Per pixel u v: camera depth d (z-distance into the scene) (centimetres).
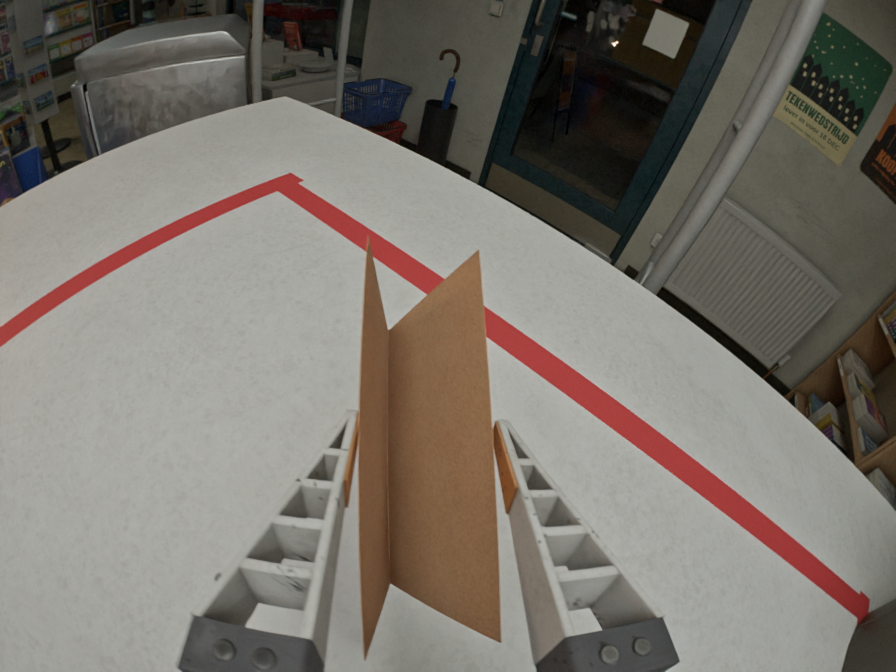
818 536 27.8
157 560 18.2
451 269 42.4
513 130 205.3
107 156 46.6
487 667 18.8
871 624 17.5
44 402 21.6
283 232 41.0
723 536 27.1
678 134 151.6
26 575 13.3
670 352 41.6
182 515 20.7
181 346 28.8
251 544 7.4
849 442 126.2
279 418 27.2
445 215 49.5
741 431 35.9
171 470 22.3
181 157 48.8
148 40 75.8
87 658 12.0
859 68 74.9
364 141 60.8
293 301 34.8
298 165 51.6
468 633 20.1
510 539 24.9
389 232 44.6
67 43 234.6
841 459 36.4
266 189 46.1
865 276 117.0
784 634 20.4
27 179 79.0
